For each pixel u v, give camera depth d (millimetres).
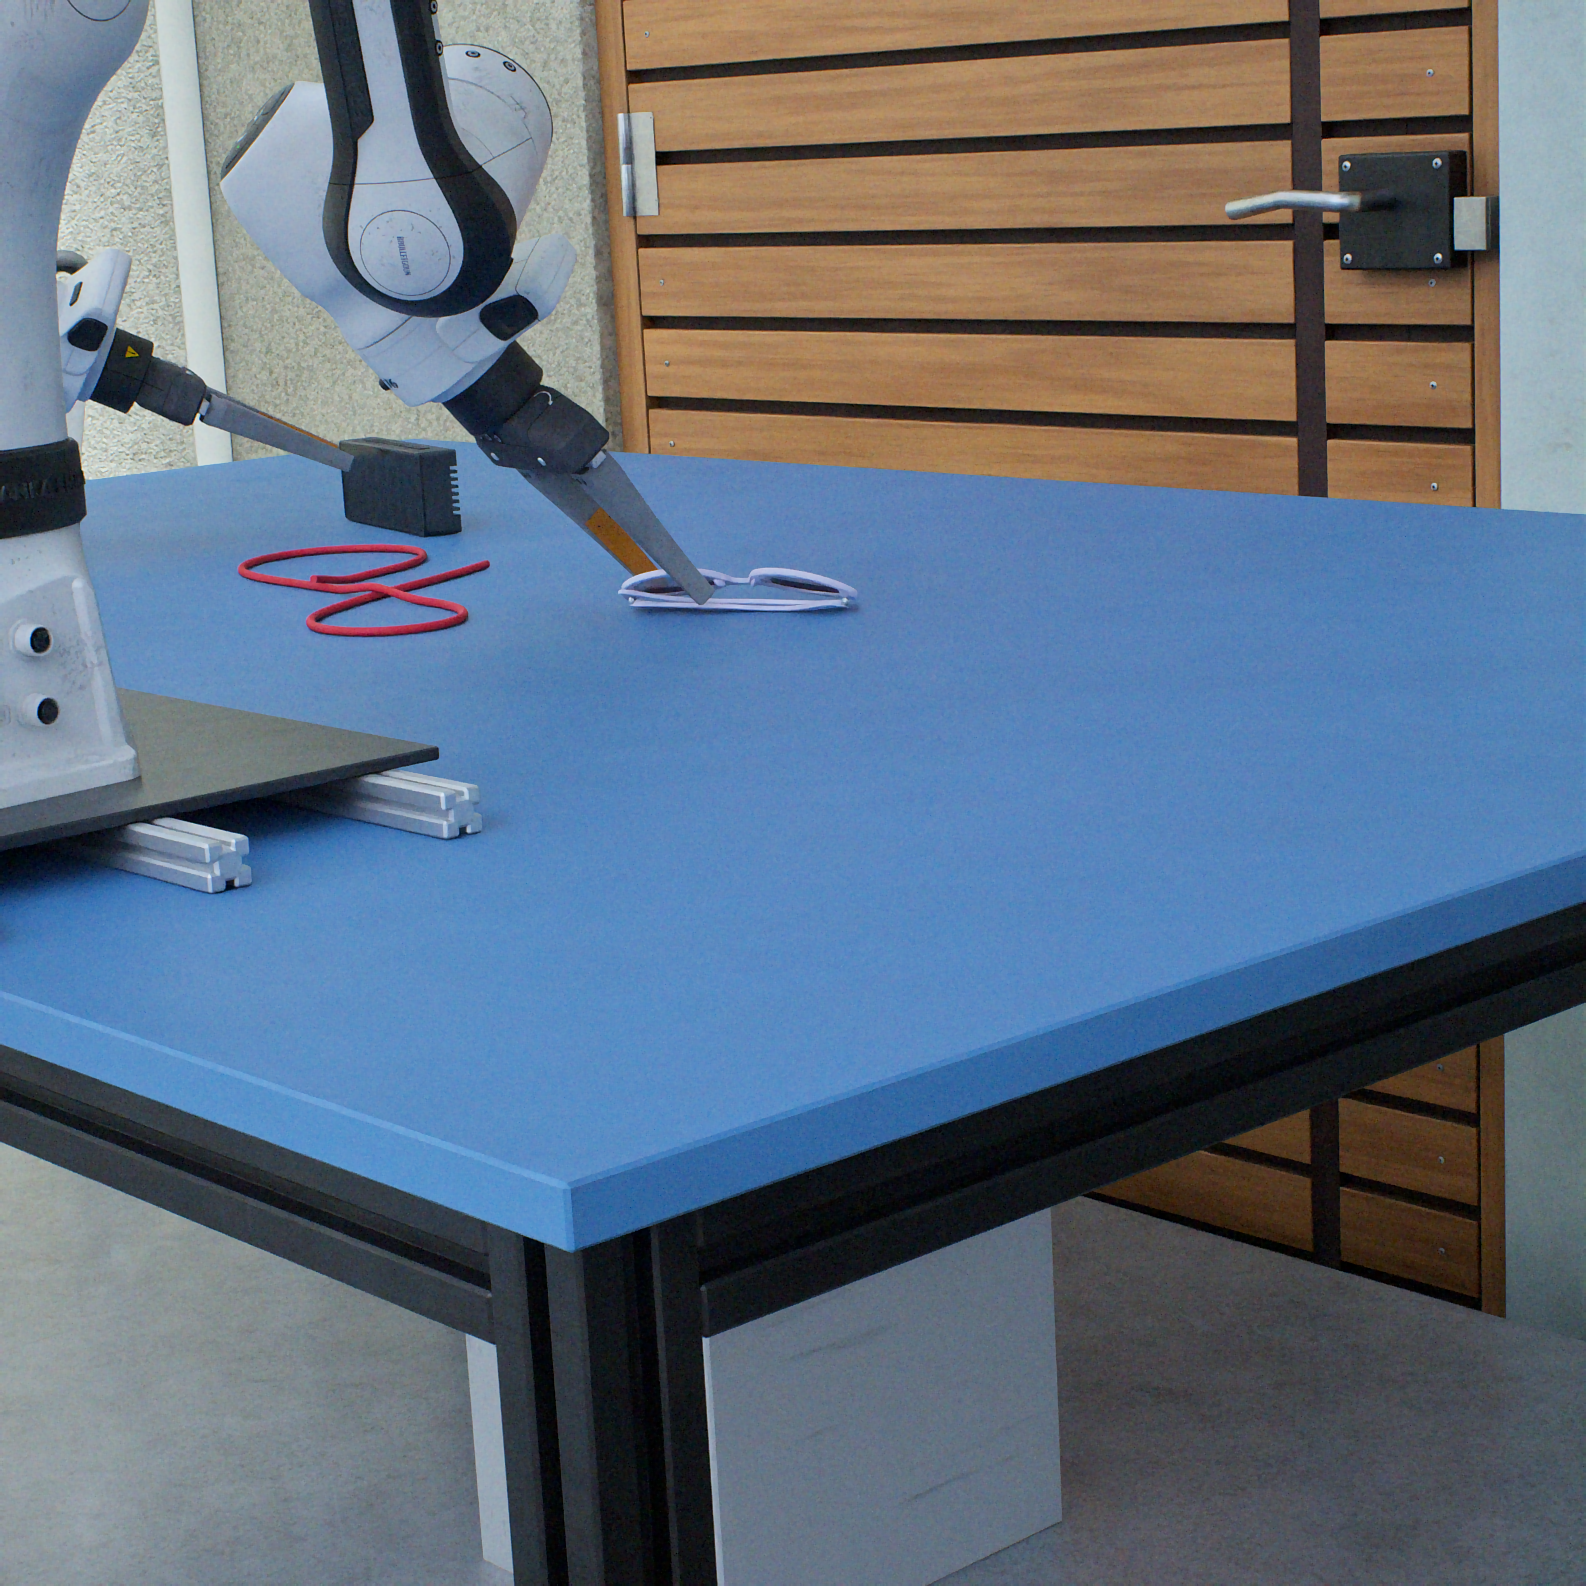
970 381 2857
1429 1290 2680
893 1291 1814
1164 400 2696
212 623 1956
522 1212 894
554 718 1577
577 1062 991
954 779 1382
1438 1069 2609
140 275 3607
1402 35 2454
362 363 3496
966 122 2804
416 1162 930
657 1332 921
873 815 1319
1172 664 1636
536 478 1890
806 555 2121
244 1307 2373
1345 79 2500
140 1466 2095
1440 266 2437
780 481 2567
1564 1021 2483
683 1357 927
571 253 1795
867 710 1554
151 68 3586
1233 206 2502
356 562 2207
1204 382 2660
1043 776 1378
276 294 3593
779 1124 928
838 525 2269
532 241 1801
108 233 3573
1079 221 2729
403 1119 942
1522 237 2382
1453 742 1404
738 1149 918
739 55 3000
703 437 3137
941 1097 973
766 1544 1769
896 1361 1823
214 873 1240
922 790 1363
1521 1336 2189
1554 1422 2046
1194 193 2631
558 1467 936
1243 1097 1089
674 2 3053
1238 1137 2786
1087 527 2187
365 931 1170
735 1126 919
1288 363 2592
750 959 1102
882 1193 989
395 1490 2036
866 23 2871
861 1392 1806
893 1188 992
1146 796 1328
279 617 1967
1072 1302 2295
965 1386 1865
